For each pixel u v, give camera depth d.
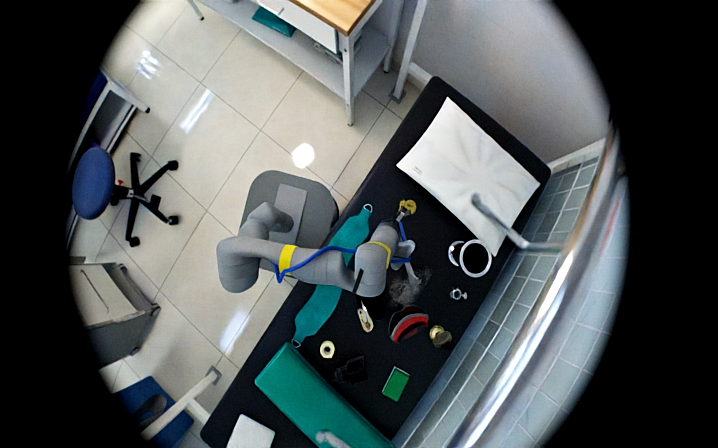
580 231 0.154
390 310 0.976
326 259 0.530
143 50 1.727
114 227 1.614
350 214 1.010
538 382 0.672
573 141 1.098
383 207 1.007
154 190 1.625
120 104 1.558
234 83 1.668
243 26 1.424
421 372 0.951
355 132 1.614
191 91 1.676
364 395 0.952
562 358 0.582
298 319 0.976
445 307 0.969
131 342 1.408
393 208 1.005
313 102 1.639
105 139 1.540
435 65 1.368
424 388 0.947
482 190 0.914
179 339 1.538
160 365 1.527
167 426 1.287
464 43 1.120
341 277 0.530
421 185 0.965
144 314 1.394
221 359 1.521
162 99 1.680
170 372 1.521
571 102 0.951
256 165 1.615
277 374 0.872
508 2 0.817
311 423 0.857
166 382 1.516
